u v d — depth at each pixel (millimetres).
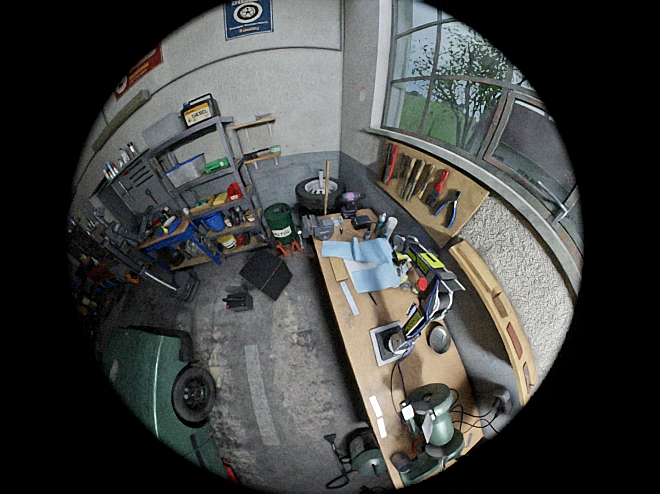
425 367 376
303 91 829
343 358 1047
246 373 880
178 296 1125
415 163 539
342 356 1061
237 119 858
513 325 138
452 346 407
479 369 228
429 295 278
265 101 816
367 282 700
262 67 541
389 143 646
